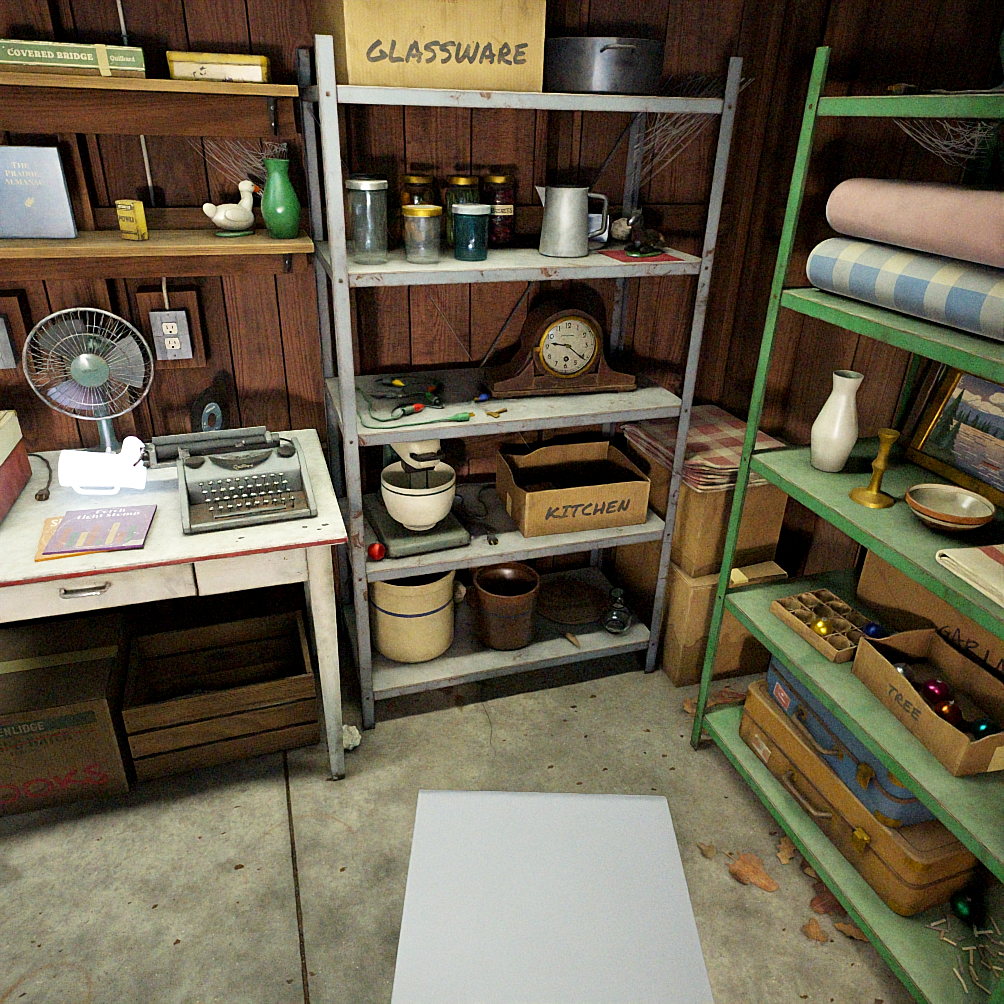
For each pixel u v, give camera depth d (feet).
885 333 4.432
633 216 6.100
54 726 6.038
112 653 6.538
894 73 6.359
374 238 6.930
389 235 6.958
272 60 6.248
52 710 5.977
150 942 5.369
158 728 6.435
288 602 8.444
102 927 5.460
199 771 6.729
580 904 3.538
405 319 7.488
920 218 4.277
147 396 7.124
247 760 6.852
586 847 3.810
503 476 7.573
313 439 7.017
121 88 5.110
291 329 7.194
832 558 7.697
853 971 5.317
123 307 6.693
